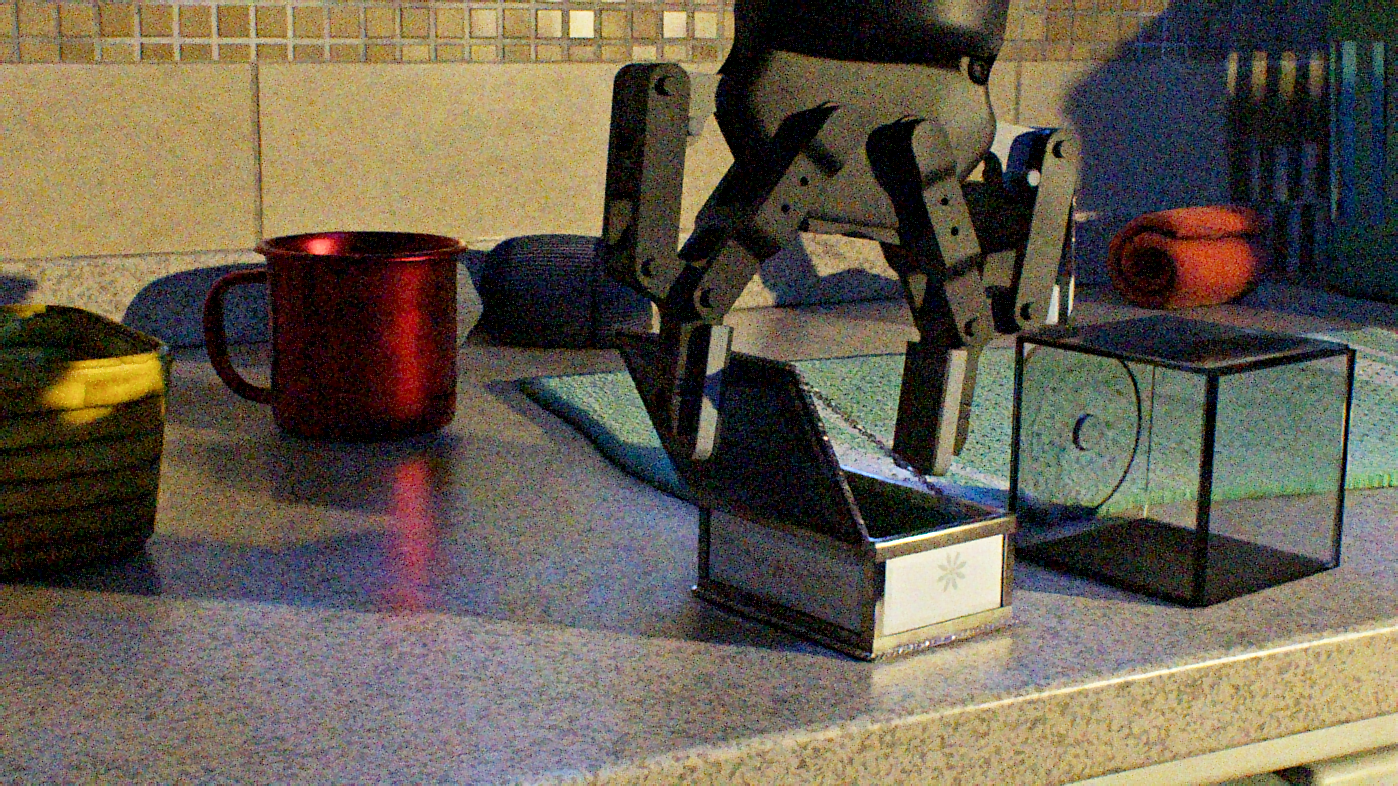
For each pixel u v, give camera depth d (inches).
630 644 22.55
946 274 21.78
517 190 44.52
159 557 25.74
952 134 21.79
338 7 41.85
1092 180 52.22
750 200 21.87
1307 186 55.89
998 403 35.58
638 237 20.34
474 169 43.94
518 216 44.64
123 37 39.88
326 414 32.33
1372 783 27.14
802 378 20.68
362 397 32.24
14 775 18.53
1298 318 47.02
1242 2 53.58
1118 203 52.77
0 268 38.90
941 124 21.33
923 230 22.76
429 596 24.24
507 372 38.79
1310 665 23.25
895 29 20.28
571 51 44.54
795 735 19.96
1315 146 55.77
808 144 20.72
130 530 25.36
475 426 33.87
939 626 22.68
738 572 23.81
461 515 28.05
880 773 20.50
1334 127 50.34
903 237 21.76
